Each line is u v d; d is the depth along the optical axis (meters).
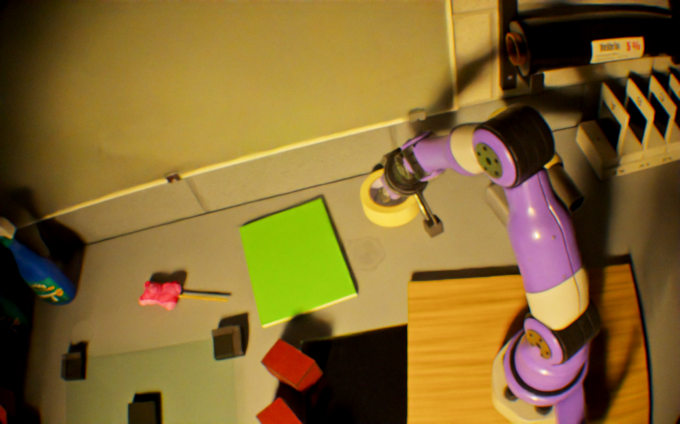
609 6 0.804
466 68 0.897
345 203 1.026
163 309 0.953
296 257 0.957
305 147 0.992
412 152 0.641
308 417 0.775
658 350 0.703
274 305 0.903
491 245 0.903
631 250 0.831
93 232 1.081
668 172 0.912
